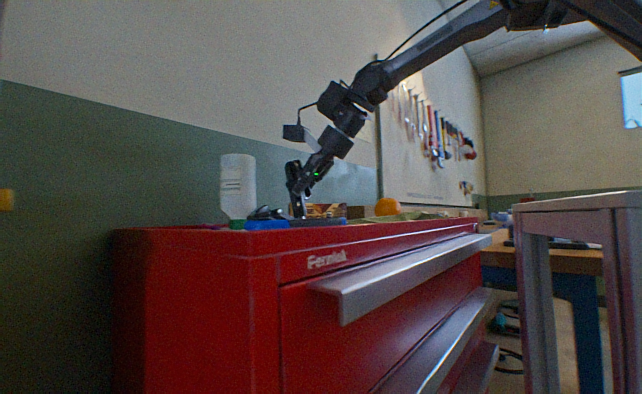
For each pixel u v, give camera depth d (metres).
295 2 0.853
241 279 0.165
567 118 2.767
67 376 0.415
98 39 0.466
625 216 0.235
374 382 0.255
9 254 0.377
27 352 0.384
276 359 0.169
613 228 0.254
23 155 0.392
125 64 0.494
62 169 0.422
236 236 0.170
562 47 2.762
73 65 0.439
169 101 0.548
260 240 0.165
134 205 0.492
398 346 0.298
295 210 0.608
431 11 1.956
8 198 0.212
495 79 3.205
